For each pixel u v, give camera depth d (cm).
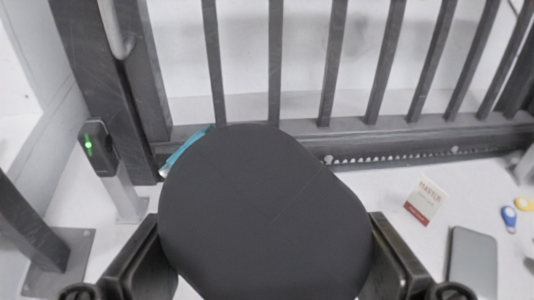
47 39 50.7
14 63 42.6
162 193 8.9
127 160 44.0
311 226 8.5
